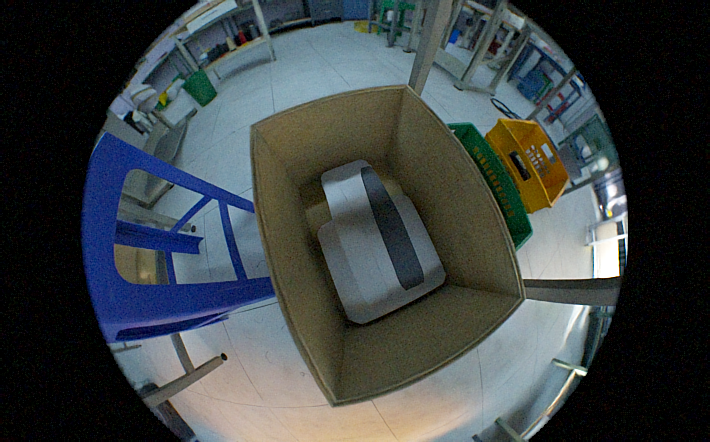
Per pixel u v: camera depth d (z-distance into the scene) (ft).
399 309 1.132
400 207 1.204
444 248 1.085
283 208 0.775
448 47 3.017
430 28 0.377
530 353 0.935
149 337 0.284
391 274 1.090
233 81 2.283
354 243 1.117
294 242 0.774
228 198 1.040
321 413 0.937
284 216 0.751
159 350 0.880
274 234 0.562
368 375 0.487
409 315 0.971
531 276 1.223
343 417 0.925
